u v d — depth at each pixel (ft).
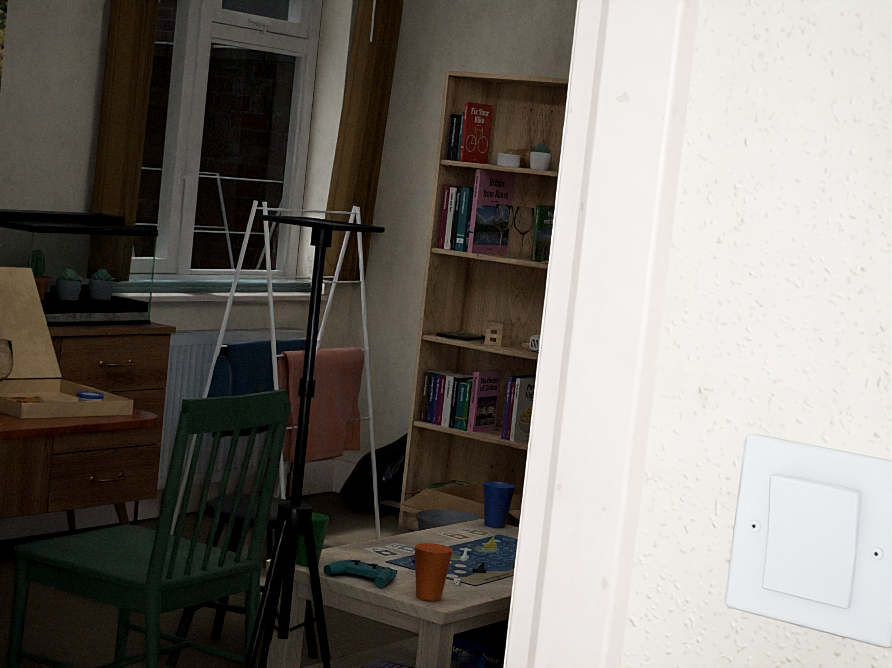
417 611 12.958
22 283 15.119
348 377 20.537
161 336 19.015
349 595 13.342
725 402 2.742
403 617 13.203
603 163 2.801
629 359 2.782
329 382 20.150
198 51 21.537
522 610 2.944
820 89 2.637
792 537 2.630
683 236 2.781
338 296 23.669
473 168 22.304
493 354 22.357
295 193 23.424
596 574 2.827
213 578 13.063
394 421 23.487
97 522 20.491
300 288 23.216
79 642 15.845
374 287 23.639
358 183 23.026
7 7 18.366
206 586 13.060
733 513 2.738
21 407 13.421
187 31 21.377
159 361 19.047
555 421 2.888
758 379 2.707
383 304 23.554
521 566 2.946
